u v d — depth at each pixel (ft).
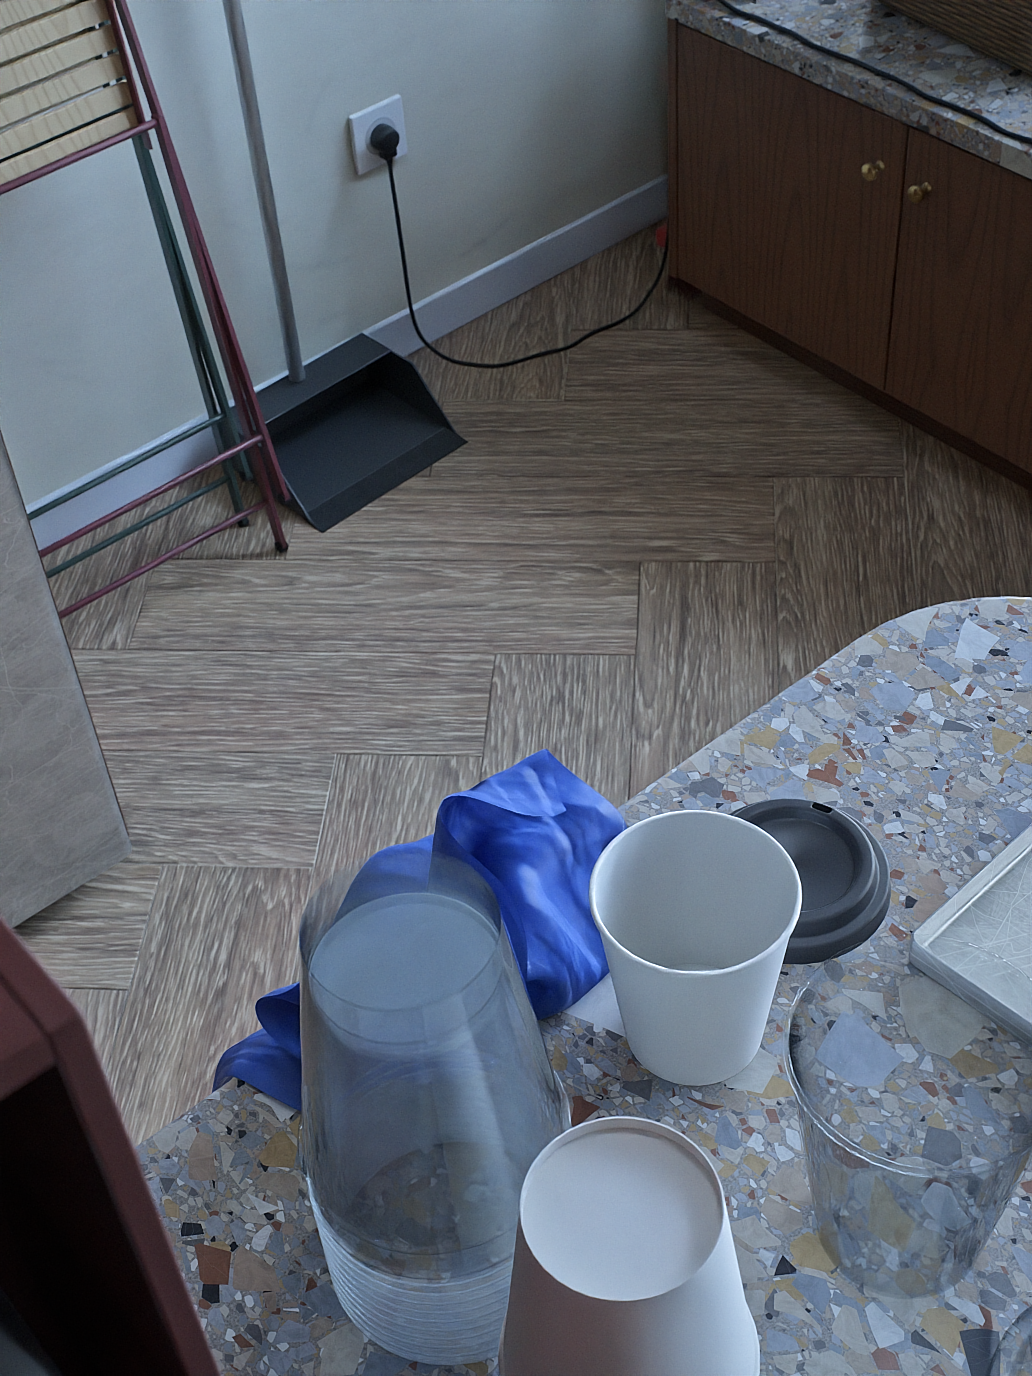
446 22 8.230
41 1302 1.542
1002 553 7.823
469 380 8.911
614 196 9.516
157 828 7.051
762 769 2.876
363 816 7.027
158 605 7.930
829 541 7.944
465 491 8.332
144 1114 6.176
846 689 2.984
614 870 2.432
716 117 8.135
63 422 7.994
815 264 8.117
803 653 7.484
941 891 2.691
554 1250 1.694
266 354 8.542
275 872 6.864
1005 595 7.645
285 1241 2.370
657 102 9.366
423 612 7.795
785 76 7.685
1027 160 6.920
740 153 8.132
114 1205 0.937
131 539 8.246
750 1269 2.303
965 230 7.345
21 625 5.879
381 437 8.612
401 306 8.940
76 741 6.297
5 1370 0.983
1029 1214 2.331
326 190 8.277
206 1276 2.343
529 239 9.274
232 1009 6.448
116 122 6.911
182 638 7.777
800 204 8.000
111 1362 1.381
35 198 7.347
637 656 7.532
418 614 7.788
